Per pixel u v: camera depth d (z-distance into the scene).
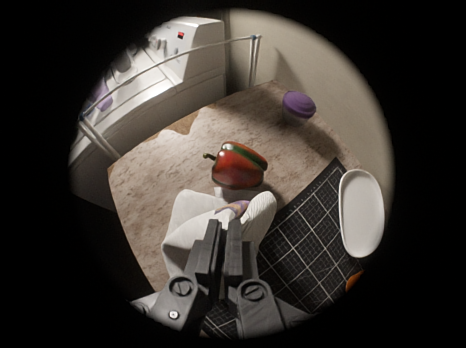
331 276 0.211
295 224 0.256
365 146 0.274
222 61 0.372
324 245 0.238
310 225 0.254
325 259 0.226
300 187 0.286
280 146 0.321
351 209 0.254
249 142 0.324
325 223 0.254
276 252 0.237
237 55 0.486
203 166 0.302
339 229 0.248
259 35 0.307
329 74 0.258
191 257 0.064
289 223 0.257
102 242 0.980
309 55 0.266
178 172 0.296
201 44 0.289
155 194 0.278
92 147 0.306
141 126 0.390
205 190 0.283
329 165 0.302
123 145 0.392
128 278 0.882
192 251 0.068
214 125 0.341
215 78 0.416
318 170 0.300
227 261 0.056
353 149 0.315
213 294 0.055
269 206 0.143
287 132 0.336
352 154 0.320
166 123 0.447
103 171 0.397
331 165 0.302
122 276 0.881
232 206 0.140
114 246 0.982
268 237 0.248
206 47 0.279
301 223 0.256
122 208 0.264
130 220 0.256
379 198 0.254
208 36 0.277
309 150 0.319
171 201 0.274
